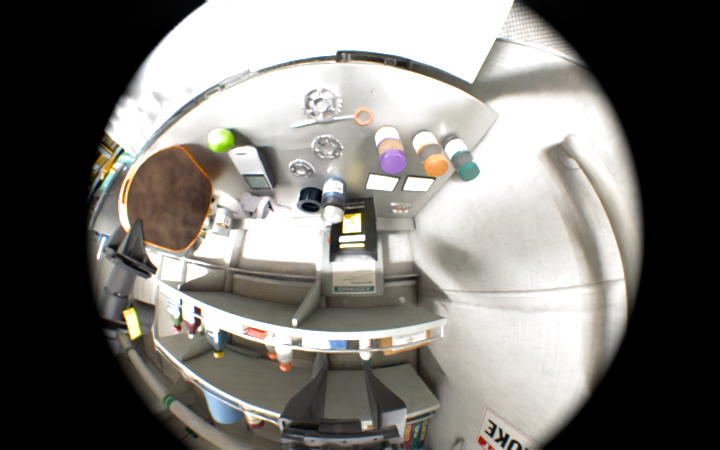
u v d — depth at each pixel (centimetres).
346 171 31.7
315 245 61.5
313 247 61.1
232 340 36.2
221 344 21.7
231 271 47.2
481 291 22.6
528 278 12.2
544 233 10.0
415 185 36.5
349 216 40.3
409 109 16.5
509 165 15.2
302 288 51.2
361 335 23.6
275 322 23.7
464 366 20.2
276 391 19.5
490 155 19.1
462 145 18.5
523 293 12.5
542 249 10.3
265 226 51.7
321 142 22.9
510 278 15.9
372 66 10.2
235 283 46.8
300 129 19.3
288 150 23.5
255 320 21.8
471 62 6.0
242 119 13.8
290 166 27.5
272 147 21.7
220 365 19.0
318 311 39.1
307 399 5.3
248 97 10.7
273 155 23.8
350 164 29.5
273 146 21.6
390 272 60.2
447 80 22.8
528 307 11.0
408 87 12.9
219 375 14.8
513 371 8.4
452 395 18.7
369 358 27.6
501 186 18.0
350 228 38.6
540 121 6.4
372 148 25.2
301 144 22.7
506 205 17.4
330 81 12.0
